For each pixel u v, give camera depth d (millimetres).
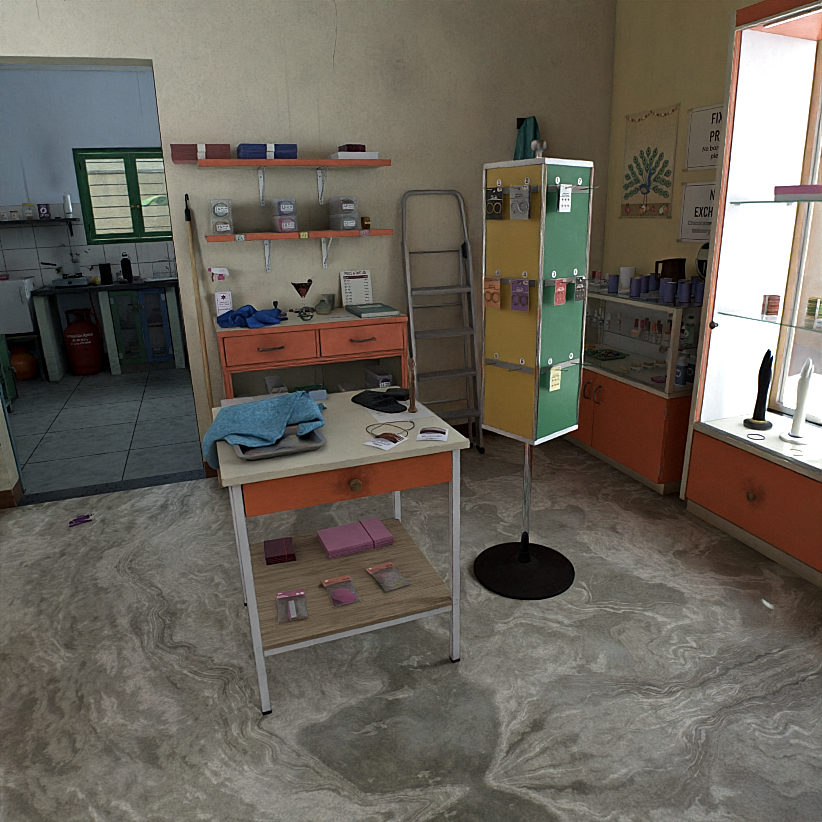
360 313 2916
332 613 1763
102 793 1444
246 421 1708
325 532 2165
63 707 1715
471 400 3749
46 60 2576
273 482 1503
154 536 2689
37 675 1842
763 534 2364
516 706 1705
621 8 3320
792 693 1704
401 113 3116
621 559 2429
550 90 3363
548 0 3212
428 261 3398
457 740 1596
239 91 2824
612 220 3660
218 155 2675
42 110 5293
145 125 5622
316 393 2043
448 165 3282
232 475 1456
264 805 1417
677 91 3035
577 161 1850
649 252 3397
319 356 2872
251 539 2652
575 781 1463
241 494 1484
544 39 3267
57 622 2099
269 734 1625
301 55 2873
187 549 2577
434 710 1700
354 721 1666
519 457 3490
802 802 1370
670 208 3192
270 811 1402
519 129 3347
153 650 1958
